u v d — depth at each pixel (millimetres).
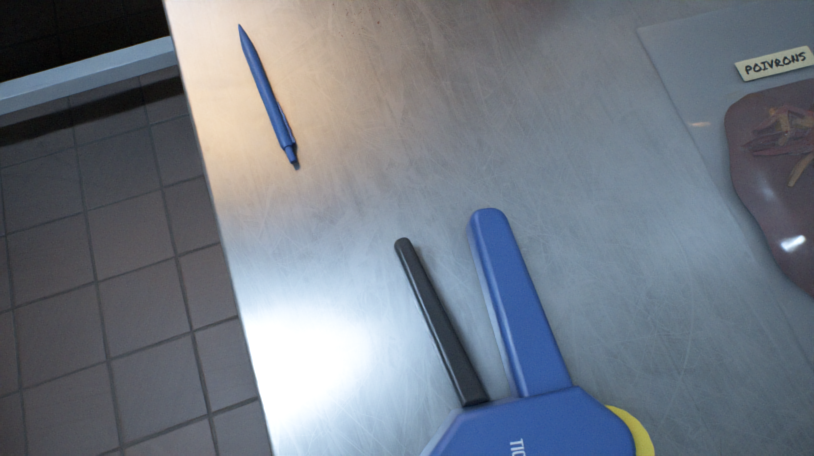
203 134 369
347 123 374
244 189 355
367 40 399
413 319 326
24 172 1280
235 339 1147
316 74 388
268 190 355
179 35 398
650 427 306
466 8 411
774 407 310
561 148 369
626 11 412
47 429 1079
